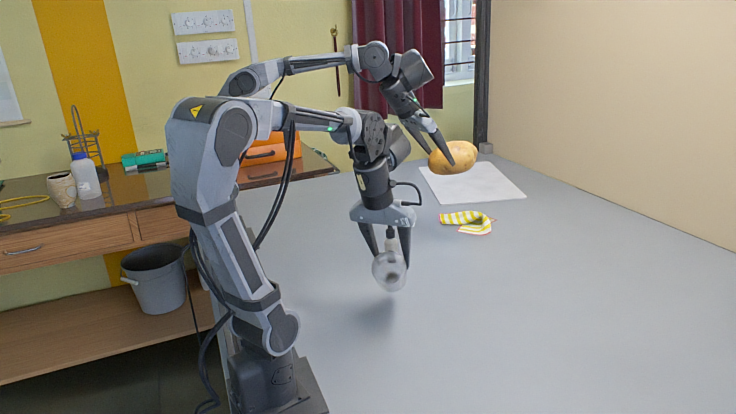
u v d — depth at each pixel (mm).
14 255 1655
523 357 822
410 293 1022
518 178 1619
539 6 1522
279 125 615
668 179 1217
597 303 951
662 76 1182
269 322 634
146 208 1775
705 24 1066
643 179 1285
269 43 2301
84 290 2332
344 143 739
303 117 645
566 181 1551
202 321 2036
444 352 845
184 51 2129
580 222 1286
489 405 730
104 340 1955
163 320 2059
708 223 1142
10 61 1952
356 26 2376
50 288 2272
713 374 761
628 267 1066
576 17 1394
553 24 1481
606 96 1347
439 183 1608
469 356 832
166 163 2115
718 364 780
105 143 2169
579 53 1408
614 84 1315
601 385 754
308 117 652
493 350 843
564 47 1457
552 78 1526
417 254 1177
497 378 781
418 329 909
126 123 2176
